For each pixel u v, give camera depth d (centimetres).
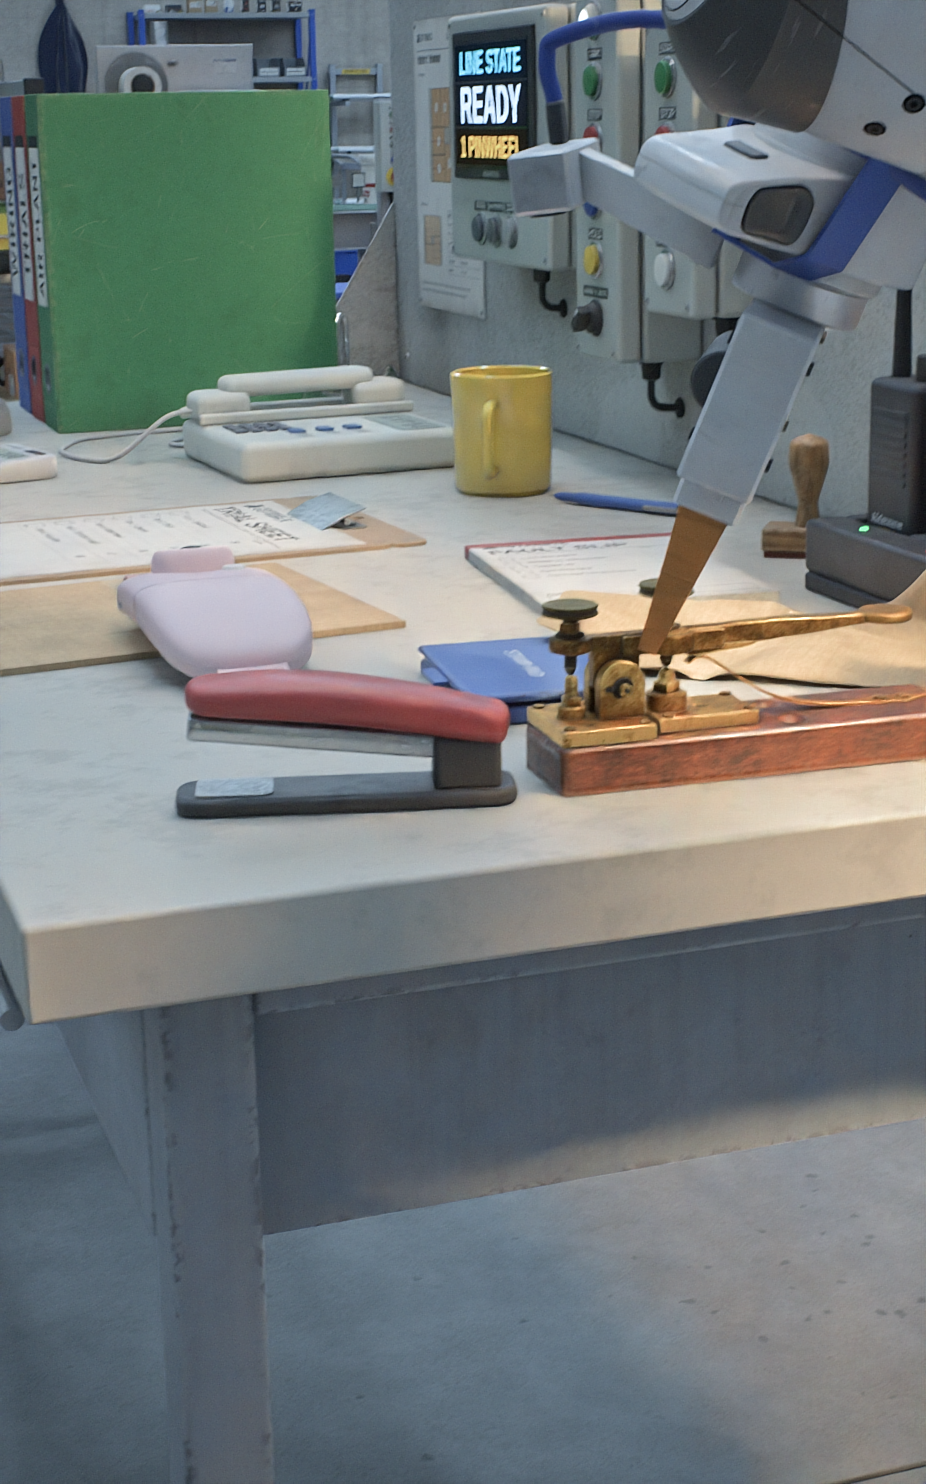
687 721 102.6
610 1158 107.3
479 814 98.6
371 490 184.7
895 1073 111.6
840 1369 204.9
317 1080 101.3
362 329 258.6
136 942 87.3
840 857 97.0
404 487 185.9
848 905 97.7
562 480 187.8
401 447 193.1
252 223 223.2
